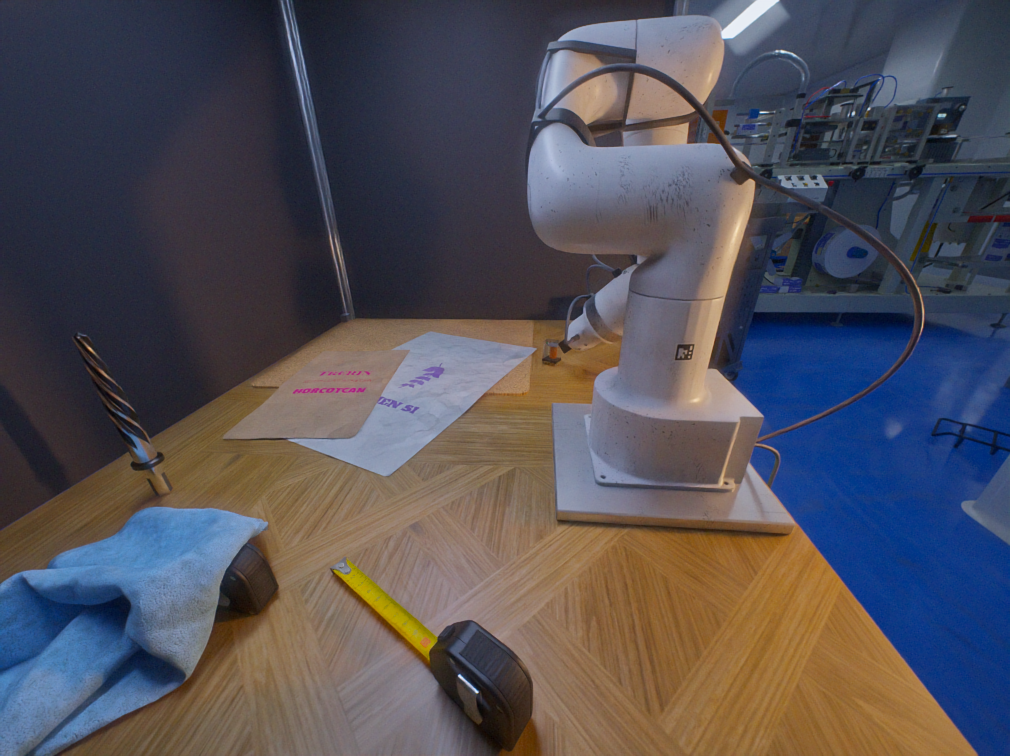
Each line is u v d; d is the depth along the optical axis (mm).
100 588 228
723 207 273
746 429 336
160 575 228
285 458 433
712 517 326
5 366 344
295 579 294
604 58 365
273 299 686
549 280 867
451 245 853
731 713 213
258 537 331
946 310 3240
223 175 572
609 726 209
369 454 435
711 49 353
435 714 215
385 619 264
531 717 213
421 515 351
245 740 206
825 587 280
